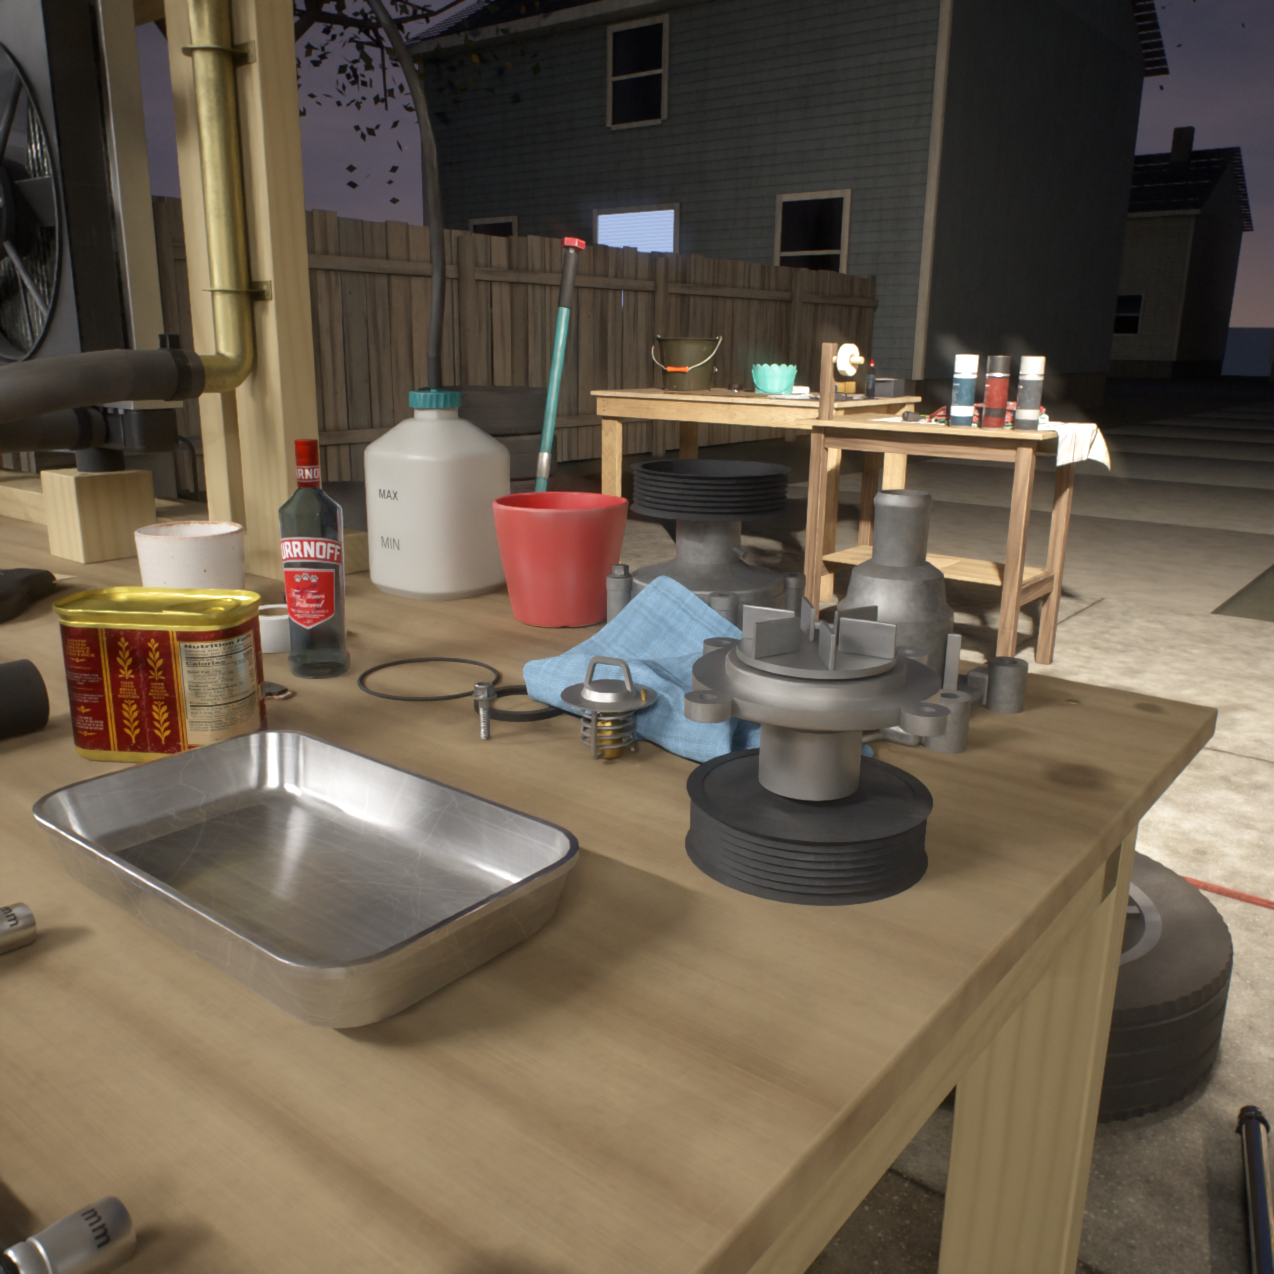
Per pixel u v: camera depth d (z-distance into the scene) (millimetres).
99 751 584
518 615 883
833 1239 1306
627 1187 297
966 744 621
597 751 599
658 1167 304
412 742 622
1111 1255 1288
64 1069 342
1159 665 3687
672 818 527
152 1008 373
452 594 957
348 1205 290
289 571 717
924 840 480
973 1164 800
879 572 656
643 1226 284
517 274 8705
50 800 444
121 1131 315
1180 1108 1539
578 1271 270
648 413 4858
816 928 430
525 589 863
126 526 1117
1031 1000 746
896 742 628
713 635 701
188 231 1007
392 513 950
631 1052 353
